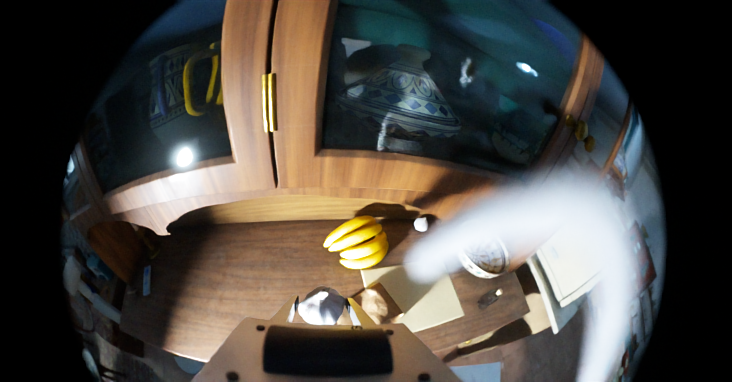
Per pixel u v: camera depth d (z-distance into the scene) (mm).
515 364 1150
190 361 804
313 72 102
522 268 779
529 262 725
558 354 1160
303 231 619
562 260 558
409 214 706
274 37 70
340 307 241
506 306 551
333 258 578
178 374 717
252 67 85
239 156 144
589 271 398
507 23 67
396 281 562
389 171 189
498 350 1244
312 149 157
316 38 79
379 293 499
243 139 132
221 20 103
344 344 86
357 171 184
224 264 498
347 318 468
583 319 1454
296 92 112
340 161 172
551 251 625
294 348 78
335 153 167
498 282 611
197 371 792
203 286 440
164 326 323
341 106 230
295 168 169
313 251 581
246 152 143
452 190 220
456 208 282
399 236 668
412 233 686
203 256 495
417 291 551
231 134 124
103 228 190
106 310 215
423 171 193
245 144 136
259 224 608
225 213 552
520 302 567
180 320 356
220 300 431
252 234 580
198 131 236
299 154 158
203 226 561
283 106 119
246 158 147
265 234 589
